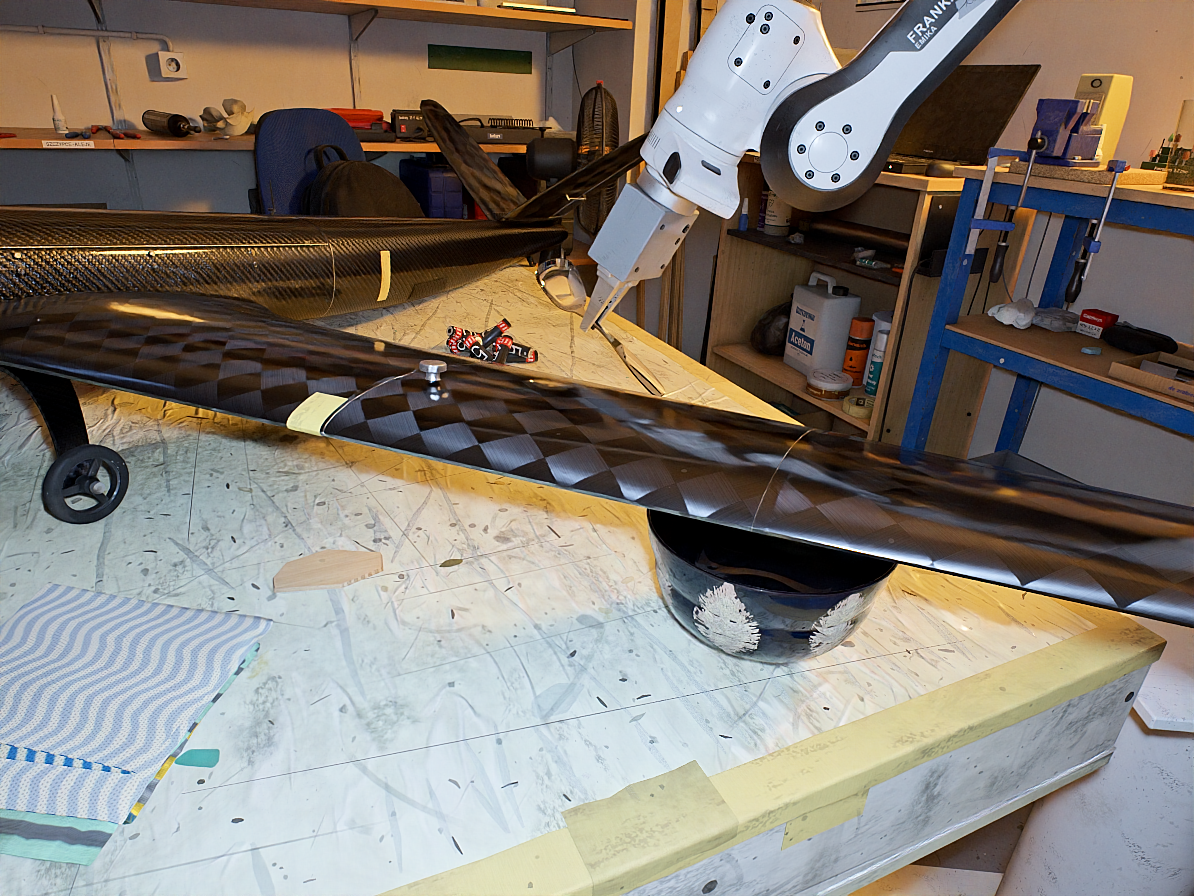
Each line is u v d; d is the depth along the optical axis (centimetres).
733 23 63.5
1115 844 75.8
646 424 39.7
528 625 47.6
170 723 36.8
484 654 45.0
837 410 204.0
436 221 109.2
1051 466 198.4
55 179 228.4
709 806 35.9
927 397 173.8
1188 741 68.6
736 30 63.5
